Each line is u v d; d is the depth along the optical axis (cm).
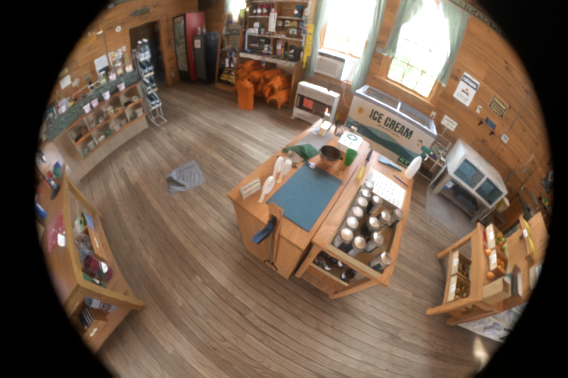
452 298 103.2
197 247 145.8
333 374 89.6
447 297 111.5
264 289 133.1
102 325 58.3
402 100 234.9
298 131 279.8
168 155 213.1
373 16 166.3
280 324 115.9
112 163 188.5
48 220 41.7
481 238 102.3
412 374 80.5
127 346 66.9
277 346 103.7
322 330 115.4
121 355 57.4
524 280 46.0
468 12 76.8
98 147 166.1
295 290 135.8
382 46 197.7
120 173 180.3
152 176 186.8
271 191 97.8
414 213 204.4
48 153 165.2
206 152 224.8
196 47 314.0
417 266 157.2
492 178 152.2
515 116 110.2
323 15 201.0
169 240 143.6
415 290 139.6
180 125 260.4
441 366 78.0
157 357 72.9
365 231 78.6
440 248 173.2
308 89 258.4
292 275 144.0
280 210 67.6
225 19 283.0
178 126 258.2
